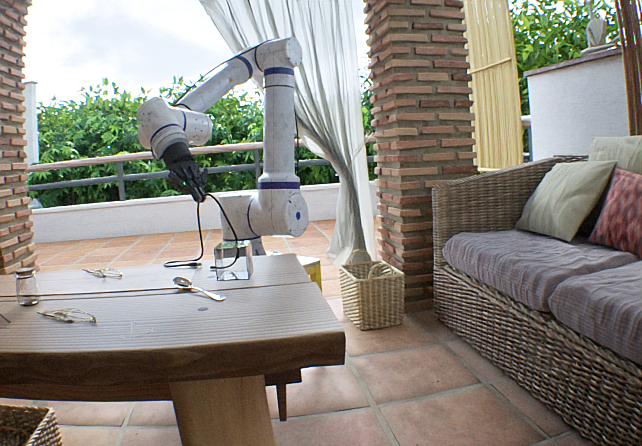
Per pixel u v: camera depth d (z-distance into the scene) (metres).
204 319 0.810
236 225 1.805
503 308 1.544
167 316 0.830
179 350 0.679
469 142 2.338
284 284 1.024
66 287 1.037
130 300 0.937
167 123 1.225
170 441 1.279
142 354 0.666
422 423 1.330
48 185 5.530
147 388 0.959
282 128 1.725
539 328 1.318
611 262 1.343
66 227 5.548
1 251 2.024
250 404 0.882
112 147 8.660
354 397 1.541
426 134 2.311
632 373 0.912
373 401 1.505
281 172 1.727
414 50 2.255
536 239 1.783
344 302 2.406
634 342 0.887
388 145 2.415
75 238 5.583
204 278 1.106
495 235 1.948
